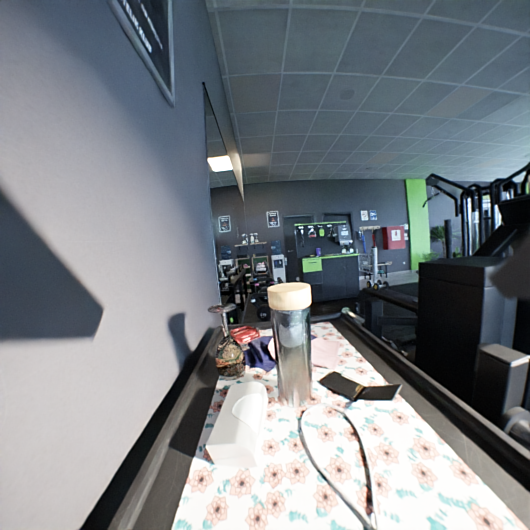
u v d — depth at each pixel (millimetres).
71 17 178
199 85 818
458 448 187
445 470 168
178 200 549
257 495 174
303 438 242
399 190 5334
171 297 458
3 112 124
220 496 175
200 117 825
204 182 866
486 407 258
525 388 404
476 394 276
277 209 5236
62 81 176
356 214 5339
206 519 154
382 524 137
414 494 154
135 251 327
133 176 326
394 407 269
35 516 114
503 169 4382
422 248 5470
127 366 266
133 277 314
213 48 1254
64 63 176
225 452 206
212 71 1175
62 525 130
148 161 379
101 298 235
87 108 214
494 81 1679
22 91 137
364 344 485
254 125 2579
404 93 1968
